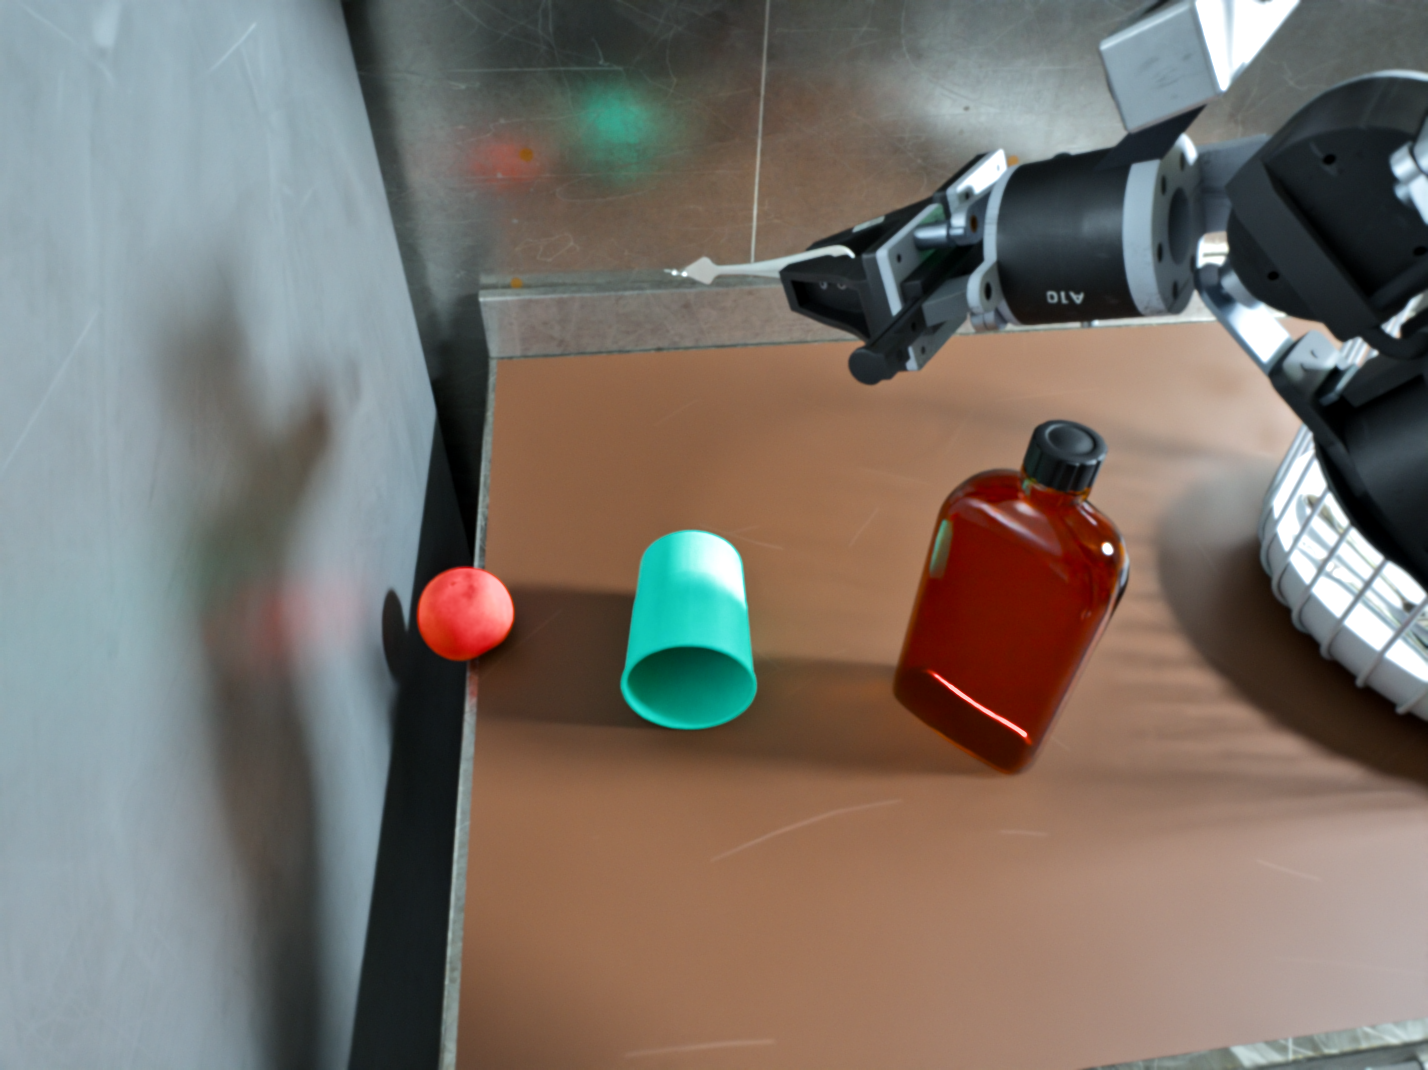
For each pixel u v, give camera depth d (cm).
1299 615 58.0
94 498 25.5
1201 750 53.5
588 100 68.1
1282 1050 42.2
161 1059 26.7
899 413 76.0
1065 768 52.4
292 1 47.1
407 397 67.9
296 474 42.2
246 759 34.3
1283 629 60.2
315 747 42.0
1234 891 47.4
